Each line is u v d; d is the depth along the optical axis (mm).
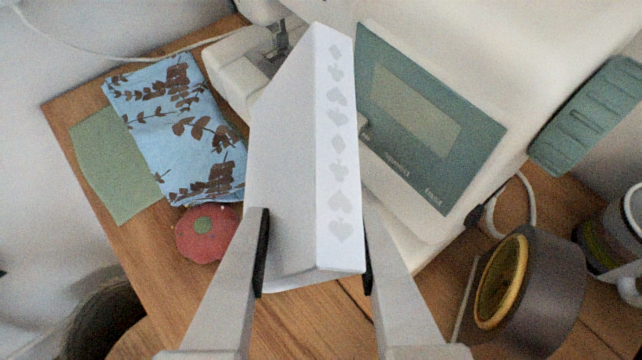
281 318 369
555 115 200
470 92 179
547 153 195
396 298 93
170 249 408
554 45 149
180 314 371
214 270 395
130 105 501
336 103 119
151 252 406
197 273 393
